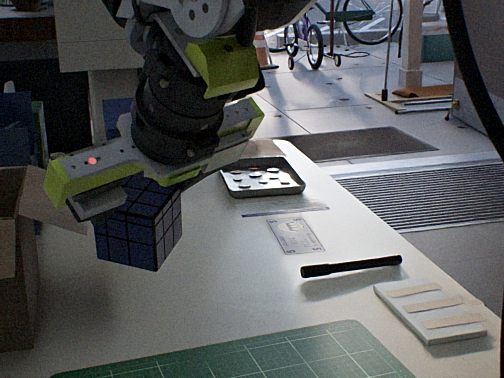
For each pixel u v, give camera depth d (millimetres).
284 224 1255
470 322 913
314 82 6429
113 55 1616
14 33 3386
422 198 3610
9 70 1791
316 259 1119
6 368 854
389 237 1193
